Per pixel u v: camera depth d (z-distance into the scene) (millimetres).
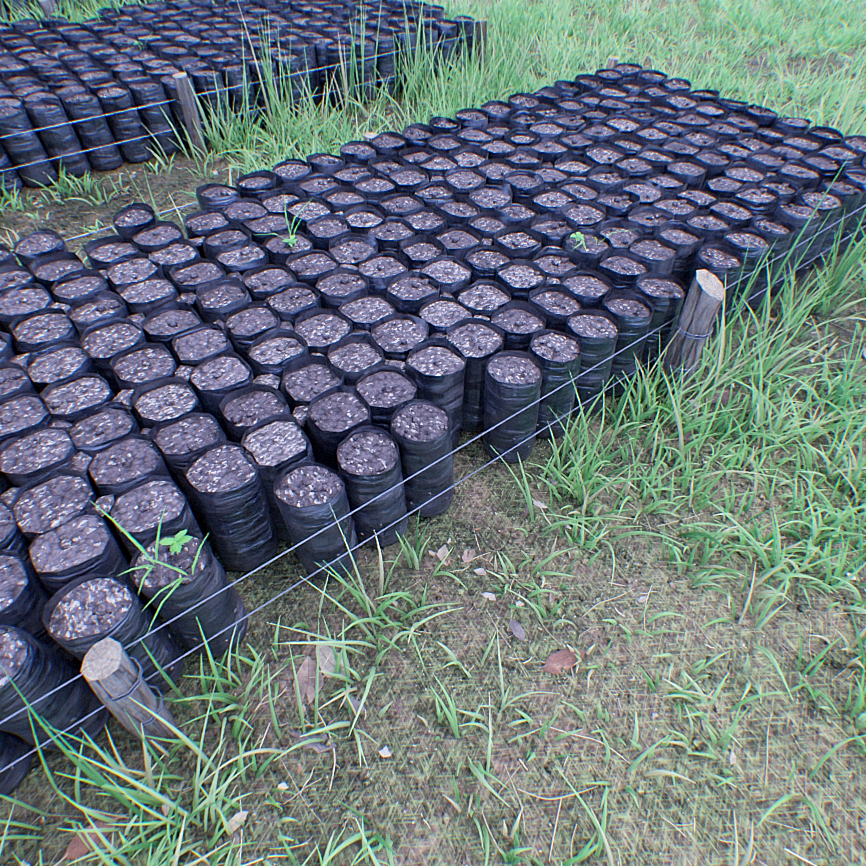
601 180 1436
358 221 1284
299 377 953
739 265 1187
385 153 1519
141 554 719
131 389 925
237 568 895
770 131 1654
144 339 1000
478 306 1073
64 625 669
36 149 1665
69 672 695
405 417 880
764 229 1277
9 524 756
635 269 1181
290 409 947
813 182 1430
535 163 1457
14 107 1644
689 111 1701
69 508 766
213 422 889
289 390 936
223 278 1108
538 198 1350
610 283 1135
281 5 2415
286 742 746
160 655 745
